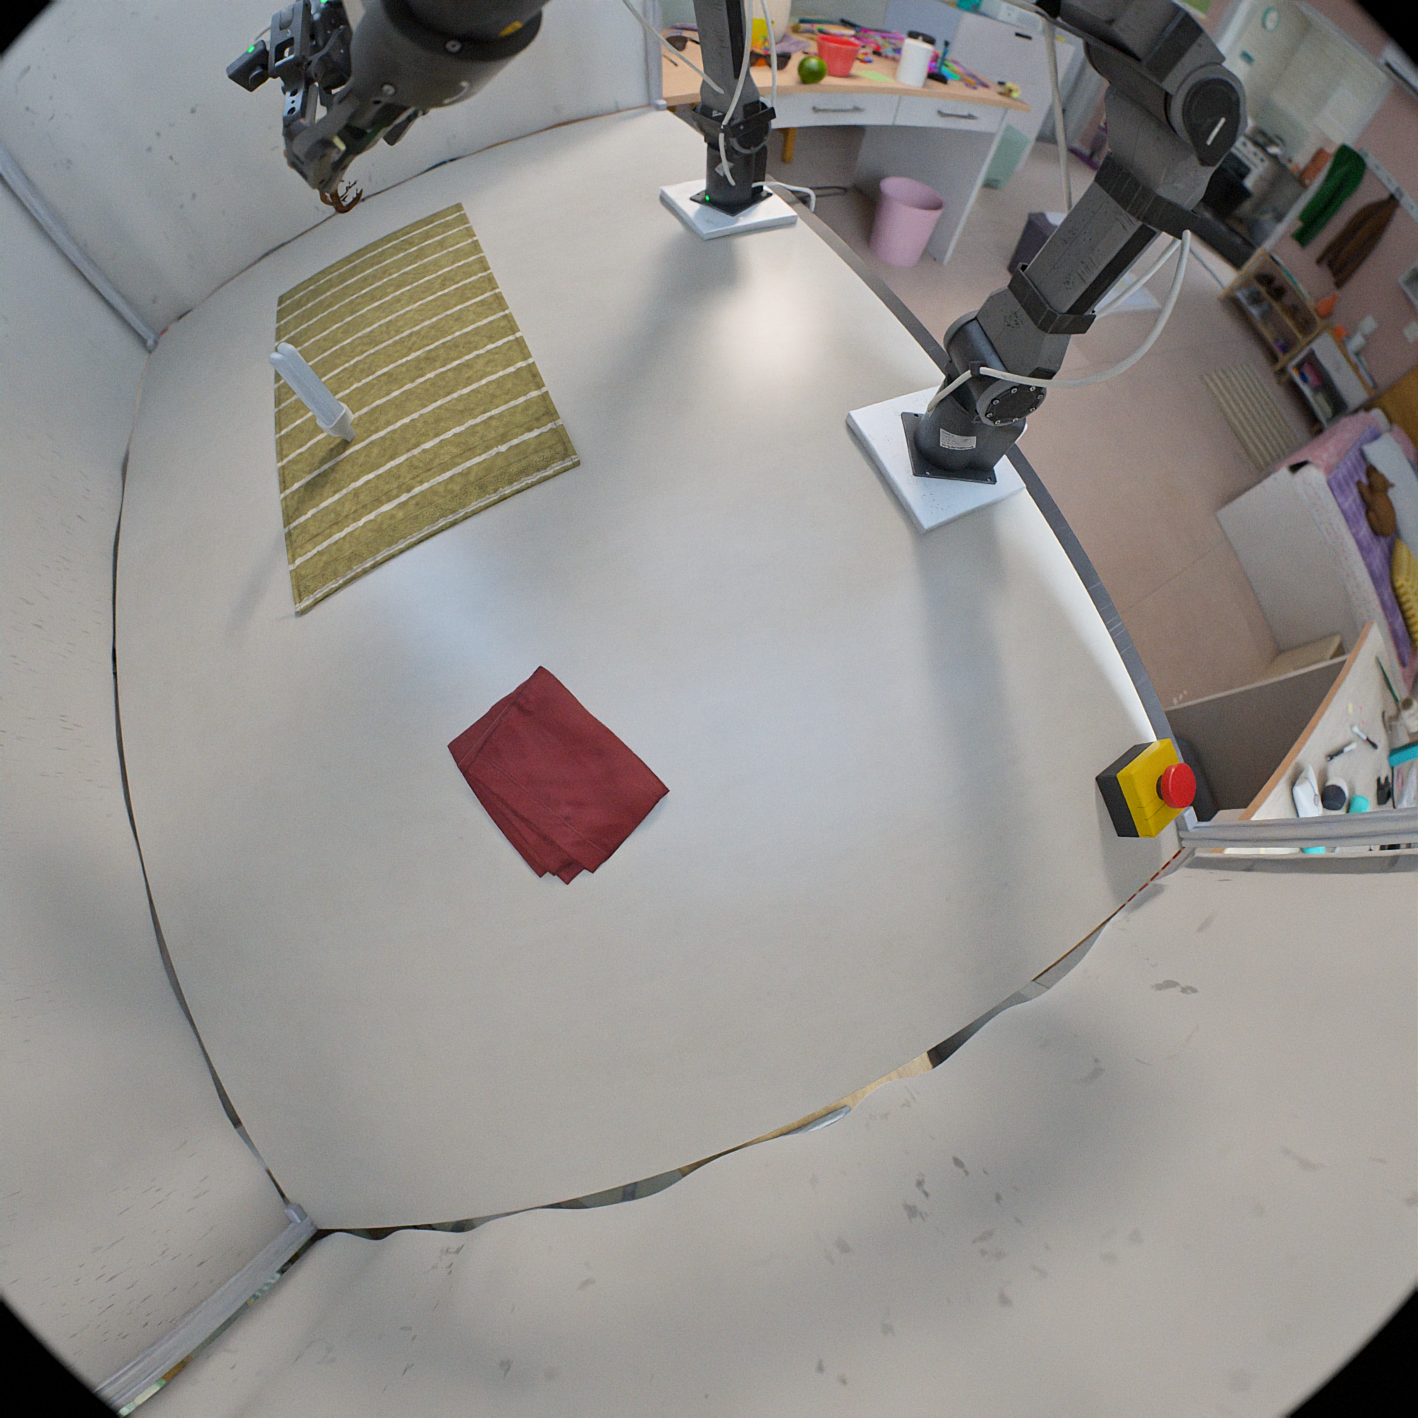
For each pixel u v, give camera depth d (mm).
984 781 441
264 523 484
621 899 416
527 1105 372
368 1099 362
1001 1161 237
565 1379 147
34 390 299
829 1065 386
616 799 423
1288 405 1634
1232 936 266
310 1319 172
